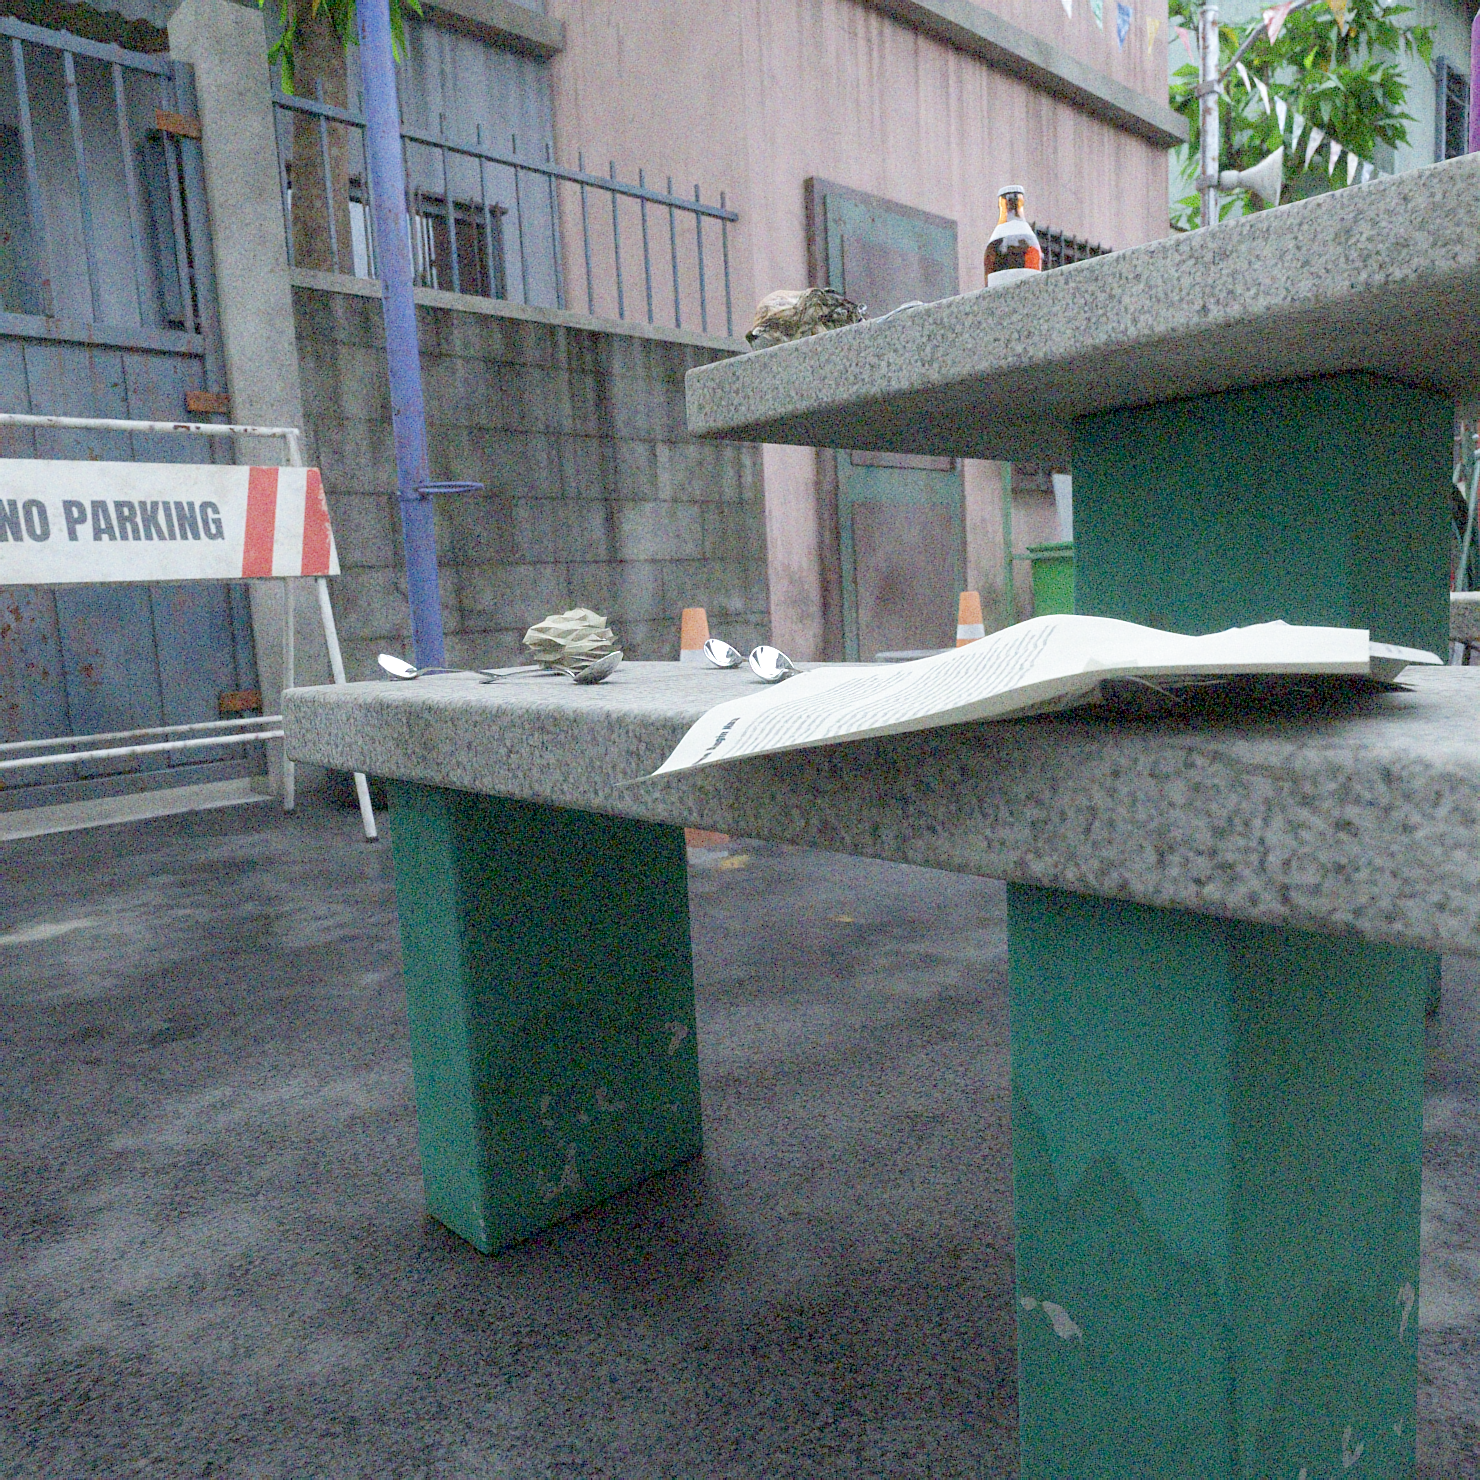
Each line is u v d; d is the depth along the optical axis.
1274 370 0.969
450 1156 0.878
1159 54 6.345
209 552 2.376
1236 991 0.410
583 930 0.897
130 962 1.671
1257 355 0.897
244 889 2.093
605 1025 0.917
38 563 2.180
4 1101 1.195
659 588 4.087
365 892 2.020
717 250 4.451
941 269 4.994
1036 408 1.110
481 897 0.832
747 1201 0.918
